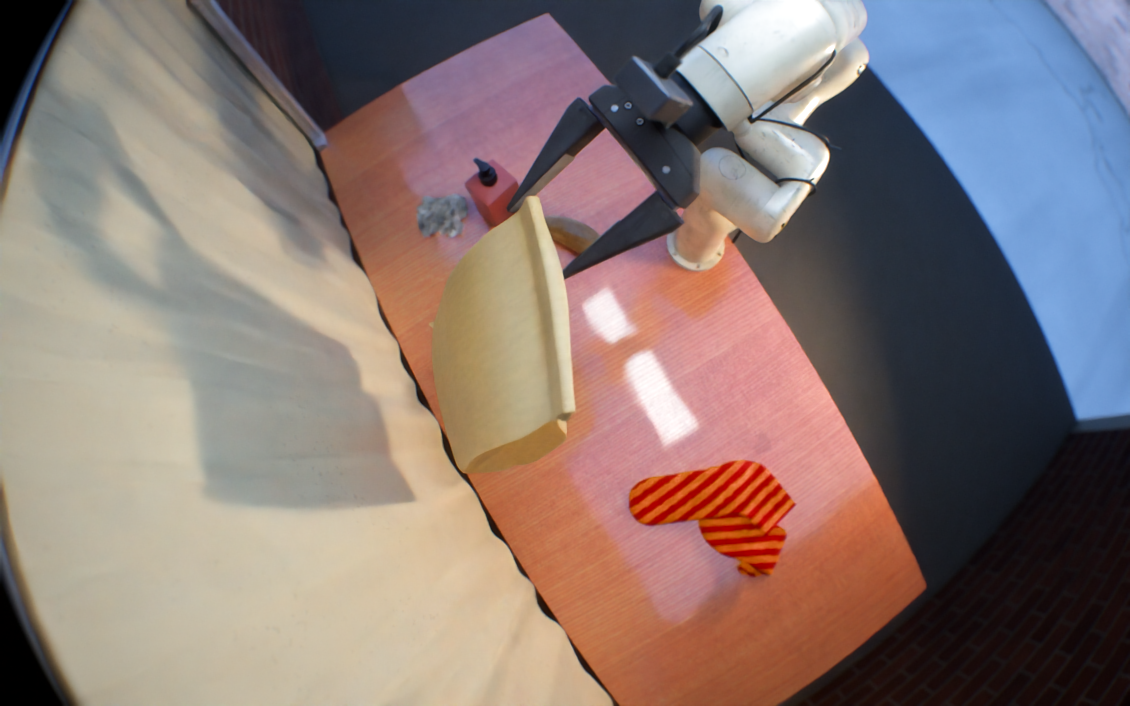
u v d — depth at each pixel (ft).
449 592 1.818
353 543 1.373
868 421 5.452
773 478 2.947
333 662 0.949
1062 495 4.457
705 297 3.166
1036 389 5.526
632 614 2.824
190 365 1.005
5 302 0.372
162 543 0.645
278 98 2.679
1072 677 2.123
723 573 2.870
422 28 6.436
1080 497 4.078
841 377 5.541
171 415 0.847
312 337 1.924
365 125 3.397
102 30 0.730
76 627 0.317
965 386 5.530
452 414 1.826
